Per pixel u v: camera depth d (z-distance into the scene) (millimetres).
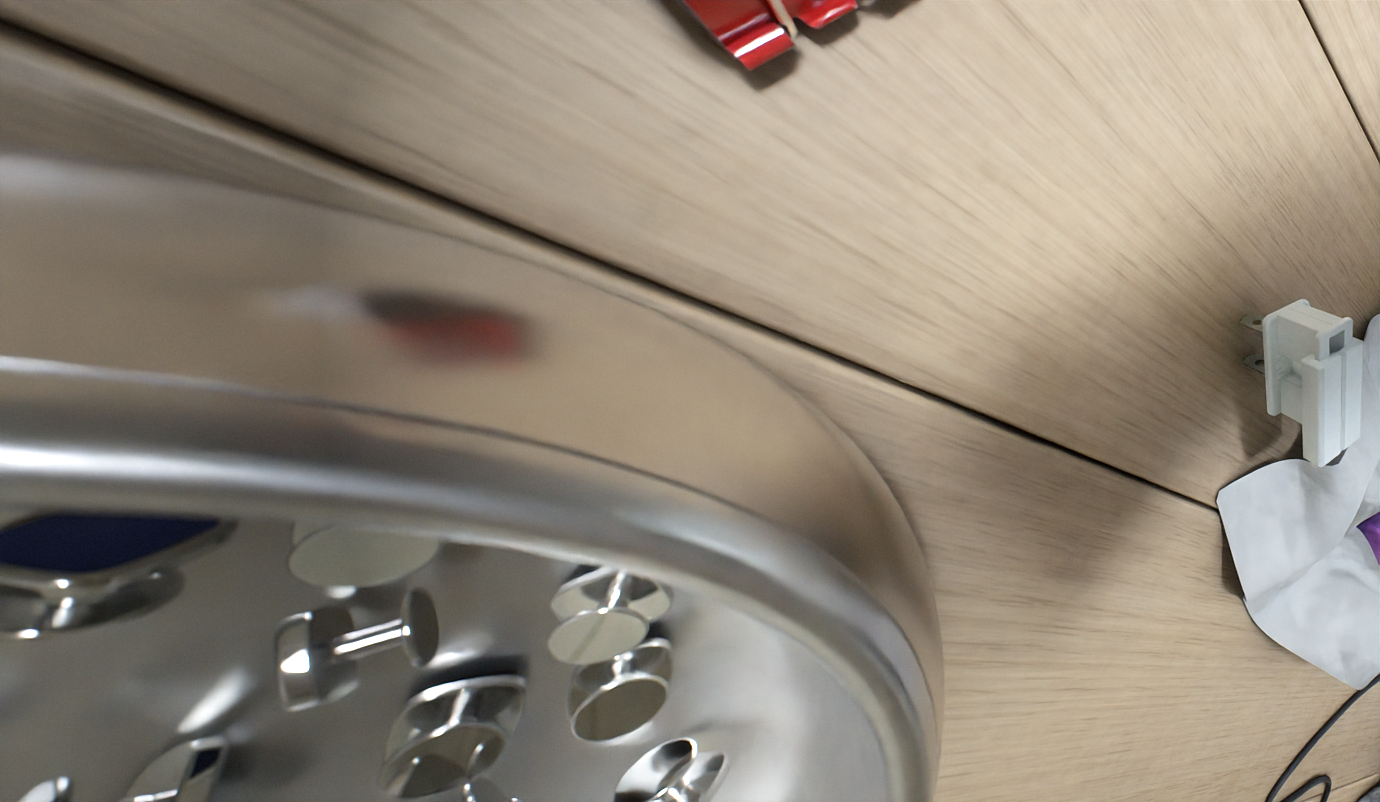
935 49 109
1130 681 205
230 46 62
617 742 96
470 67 73
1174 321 172
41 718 60
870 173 107
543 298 61
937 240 118
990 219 125
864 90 103
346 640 68
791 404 82
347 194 70
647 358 65
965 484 138
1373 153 221
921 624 87
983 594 151
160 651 64
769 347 104
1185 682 231
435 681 79
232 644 67
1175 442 187
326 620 67
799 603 65
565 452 52
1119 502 176
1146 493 184
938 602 142
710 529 59
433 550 70
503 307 57
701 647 100
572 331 60
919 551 99
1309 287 215
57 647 60
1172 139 153
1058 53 125
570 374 56
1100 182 141
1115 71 136
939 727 91
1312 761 357
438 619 75
